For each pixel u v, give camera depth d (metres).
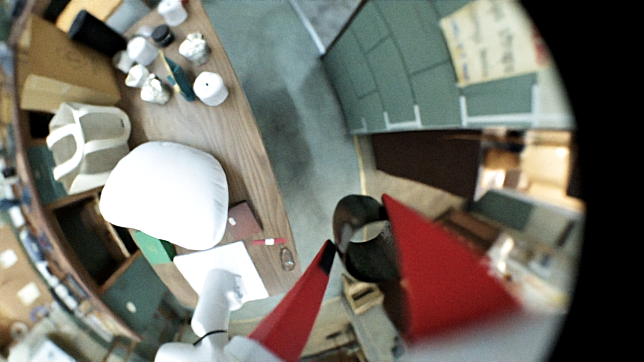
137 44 0.214
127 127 0.330
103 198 0.244
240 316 1.848
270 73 0.880
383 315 1.025
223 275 0.503
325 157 1.084
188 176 0.295
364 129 0.793
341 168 1.102
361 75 0.553
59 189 0.608
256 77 0.898
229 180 0.423
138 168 0.263
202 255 0.508
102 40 0.160
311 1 0.538
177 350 0.240
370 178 1.106
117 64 0.241
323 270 0.085
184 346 0.260
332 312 1.801
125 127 0.322
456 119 0.175
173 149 0.313
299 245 1.366
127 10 0.191
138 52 0.223
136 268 1.241
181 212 0.275
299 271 0.527
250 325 1.945
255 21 0.688
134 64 0.287
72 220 0.954
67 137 0.224
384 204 0.063
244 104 0.349
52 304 0.454
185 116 0.363
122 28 0.256
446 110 0.201
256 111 0.998
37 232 0.500
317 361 2.570
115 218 0.247
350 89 0.718
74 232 0.949
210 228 0.301
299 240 1.347
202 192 0.300
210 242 0.308
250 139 0.382
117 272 1.002
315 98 0.926
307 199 1.211
